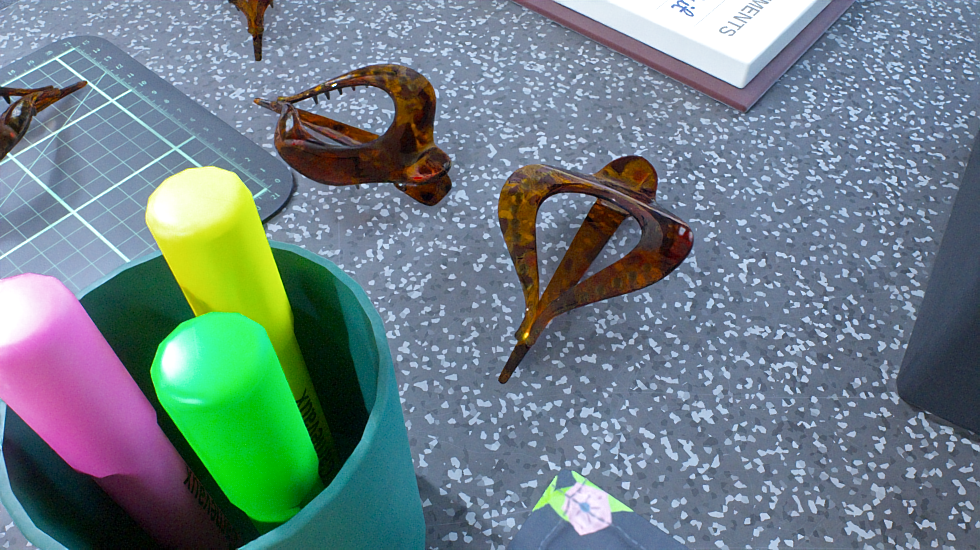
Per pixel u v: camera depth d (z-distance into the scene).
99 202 0.324
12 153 0.342
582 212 0.326
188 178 0.150
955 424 0.266
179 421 0.126
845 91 0.376
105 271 0.302
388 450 0.166
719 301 0.298
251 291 0.159
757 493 0.250
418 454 0.258
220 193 0.147
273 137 0.353
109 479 0.163
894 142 0.354
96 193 0.327
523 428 0.264
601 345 0.285
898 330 0.290
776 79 0.377
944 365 0.246
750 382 0.276
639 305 0.296
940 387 0.254
